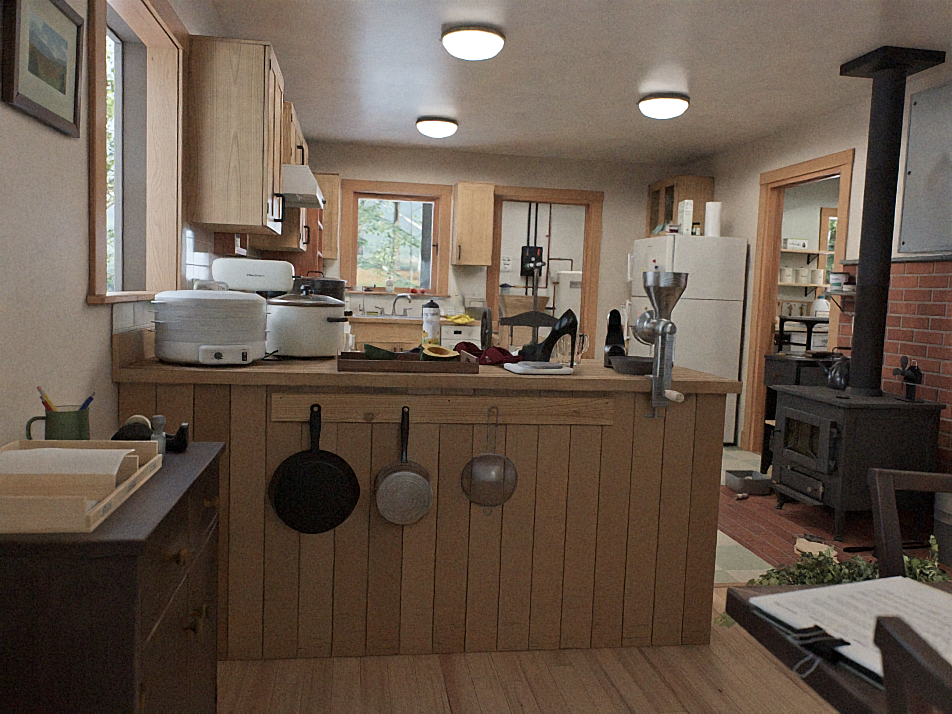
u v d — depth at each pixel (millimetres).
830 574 2551
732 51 3847
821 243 7490
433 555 2393
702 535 2523
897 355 4270
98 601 1082
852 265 4673
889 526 1264
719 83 4425
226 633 2319
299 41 3950
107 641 1089
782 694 2256
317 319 2574
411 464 2305
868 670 859
